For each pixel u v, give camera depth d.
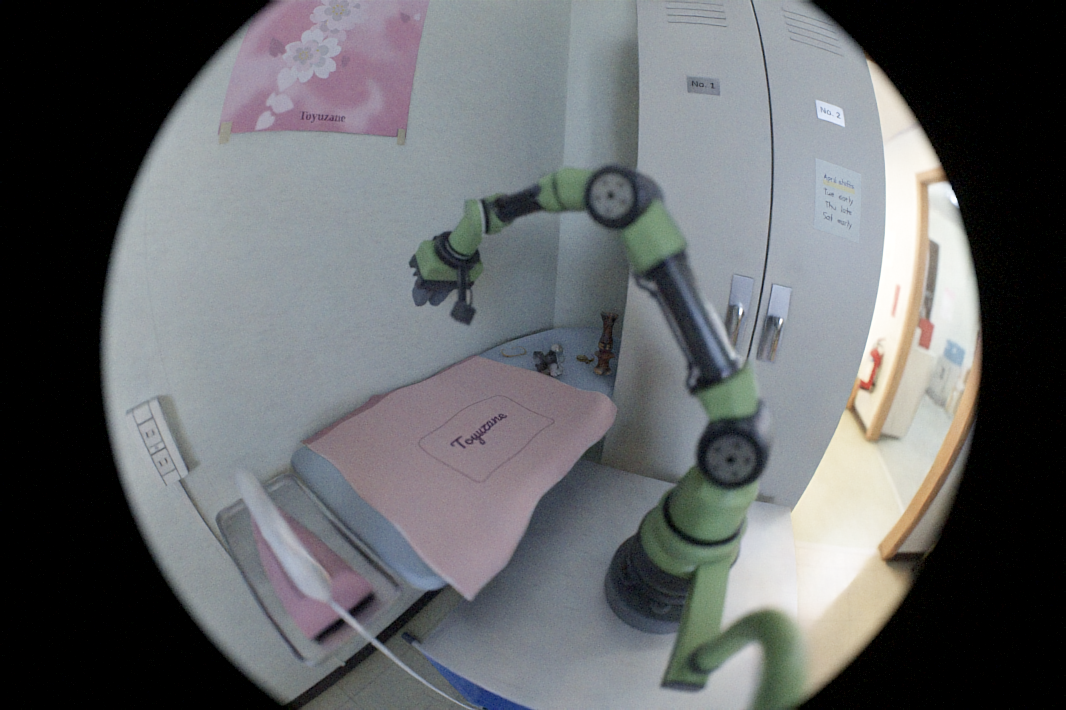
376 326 0.580
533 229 0.982
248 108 0.231
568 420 0.573
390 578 0.282
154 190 0.151
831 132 0.324
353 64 0.341
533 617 0.348
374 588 0.266
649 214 0.274
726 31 0.339
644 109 0.488
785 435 0.533
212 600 0.235
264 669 0.275
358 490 0.373
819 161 0.361
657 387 0.647
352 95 0.372
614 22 0.749
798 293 0.461
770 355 0.483
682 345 0.301
